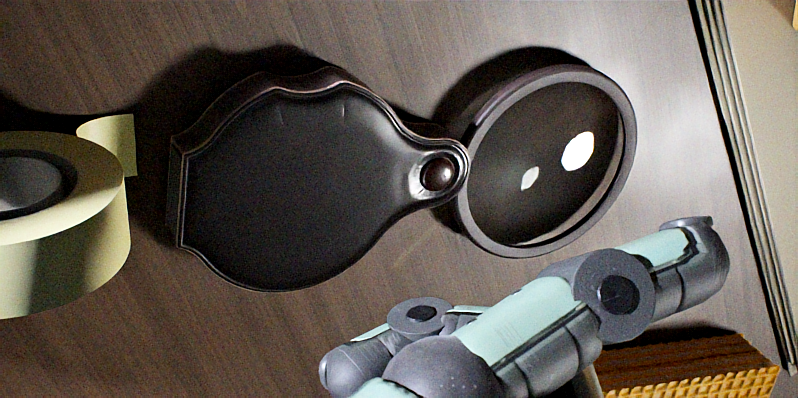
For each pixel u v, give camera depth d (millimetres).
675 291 198
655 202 390
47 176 265
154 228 309
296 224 310
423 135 320
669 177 387
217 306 331
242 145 291
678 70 364
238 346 342
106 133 288
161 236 311
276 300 340
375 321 361
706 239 203
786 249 422
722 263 203
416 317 227
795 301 441
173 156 294
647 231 396
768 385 431
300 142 298
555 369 186
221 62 293
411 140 315
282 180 301
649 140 374
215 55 292
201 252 302
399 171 317
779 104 381
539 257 379
